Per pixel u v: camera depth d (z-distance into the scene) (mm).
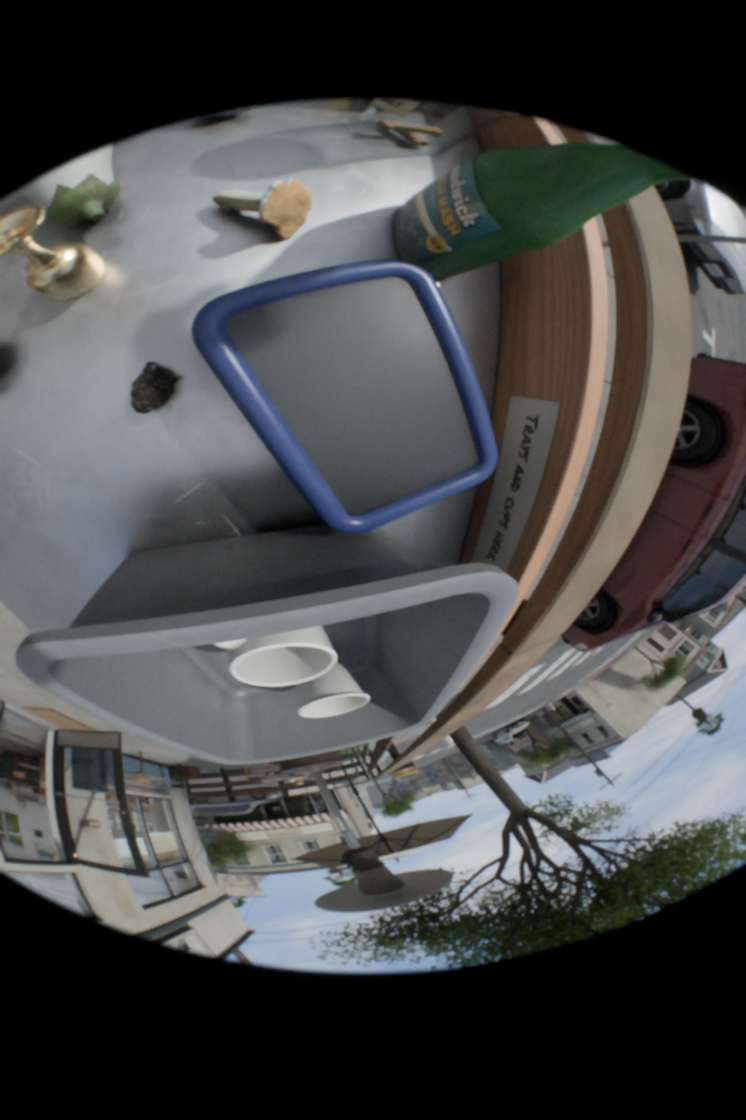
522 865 1110
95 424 145
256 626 113
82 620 119
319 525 241
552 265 106
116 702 142
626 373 170
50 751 1395
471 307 169
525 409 202
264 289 90
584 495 260
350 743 326
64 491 160
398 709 371
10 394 99
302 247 108
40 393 112
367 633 376
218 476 202
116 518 190
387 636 343
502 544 271
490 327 184
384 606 130
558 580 312
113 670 157
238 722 334
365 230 105
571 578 297
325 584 158
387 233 110
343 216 92
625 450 204
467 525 316
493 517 275
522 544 247
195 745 213
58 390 118
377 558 184
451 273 130
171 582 160
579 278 99
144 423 159
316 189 65
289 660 256
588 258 80
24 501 148
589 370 140
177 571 173
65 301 76
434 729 738
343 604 120
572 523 281
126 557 211
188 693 258
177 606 137
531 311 150
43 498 155
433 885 461
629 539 304
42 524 164
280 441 143
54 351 98
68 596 208
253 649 189
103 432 150
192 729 226
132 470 175
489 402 231
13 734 1560
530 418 201
